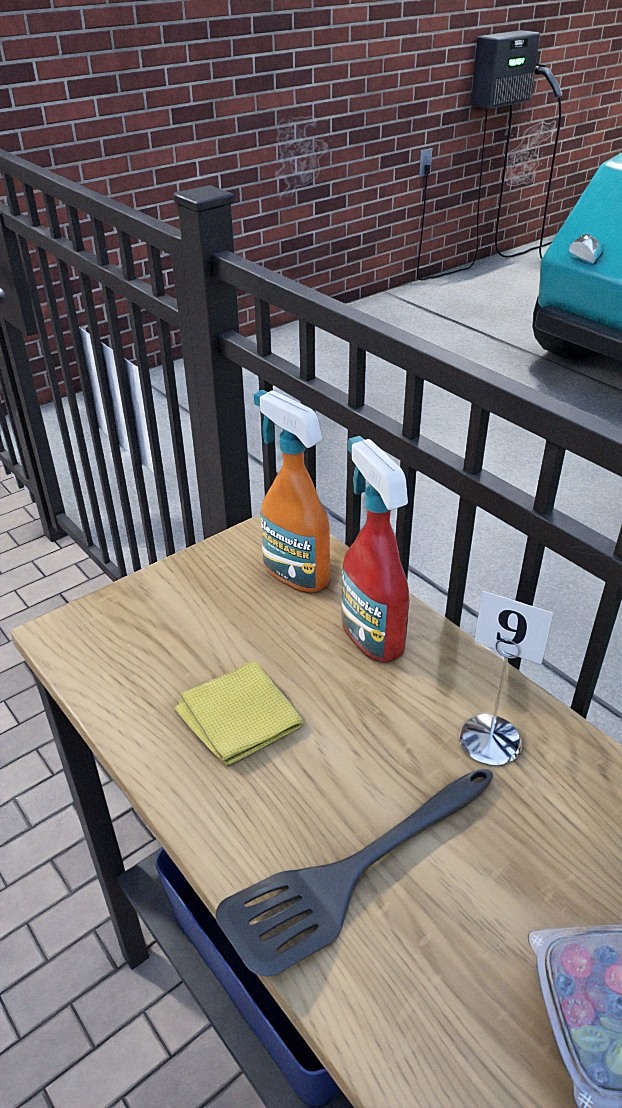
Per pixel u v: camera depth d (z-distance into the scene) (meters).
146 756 0.913
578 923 0.759
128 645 1.050
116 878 1.410
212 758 0.910
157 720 0.953
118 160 3.124
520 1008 0.702
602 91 4.701
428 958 0.736
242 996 1.137
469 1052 0.675
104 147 3.067
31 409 2.339
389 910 0.771
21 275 1.982
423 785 0.879
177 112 3.180
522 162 4.561
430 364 0.971
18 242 1.892
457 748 0.917
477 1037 0.684
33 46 2.757
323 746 0.921
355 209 3.969
